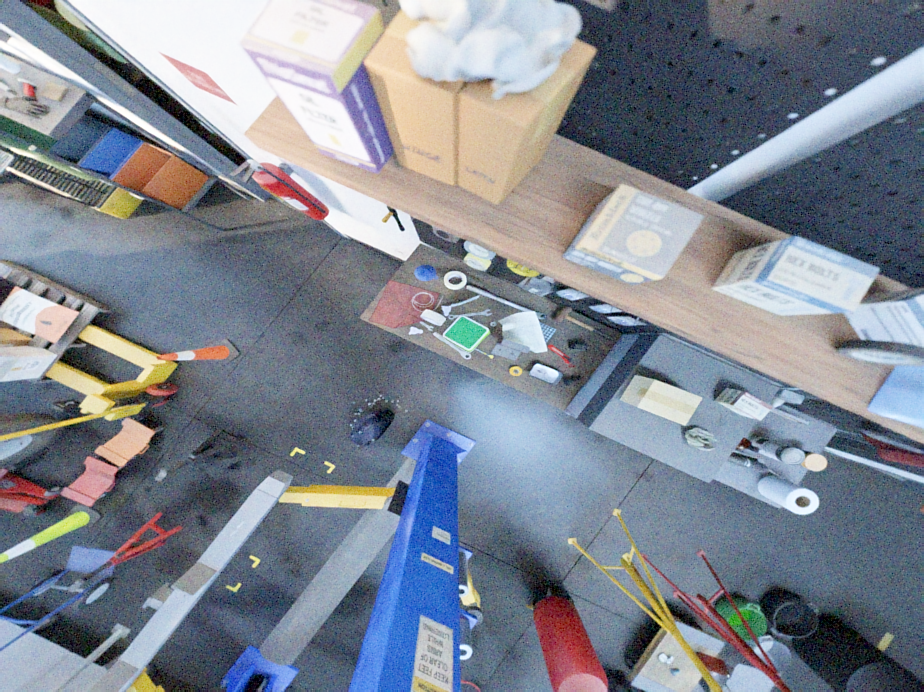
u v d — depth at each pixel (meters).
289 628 2.018
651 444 1.002
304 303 2.150
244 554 2.072
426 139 0.279
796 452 1.099
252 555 2.071
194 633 2.048
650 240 0.295
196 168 1.868
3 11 0.908
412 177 0.349
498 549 2.071
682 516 2.080
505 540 2.074
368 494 1.541
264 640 2.046
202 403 2.119
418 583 0.880
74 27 1.176
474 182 0.323
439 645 0.736
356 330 2.141
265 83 0.595
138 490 2.092
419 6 0.192
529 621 2.049
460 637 0.808
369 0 0.313
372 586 2.061
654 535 2.074
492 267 1.138
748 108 0.258
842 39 0.196
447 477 1.580
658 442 1.003
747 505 2.083
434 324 1.242
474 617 0.867
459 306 1.245
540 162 0.350
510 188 0.332
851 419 1.016
